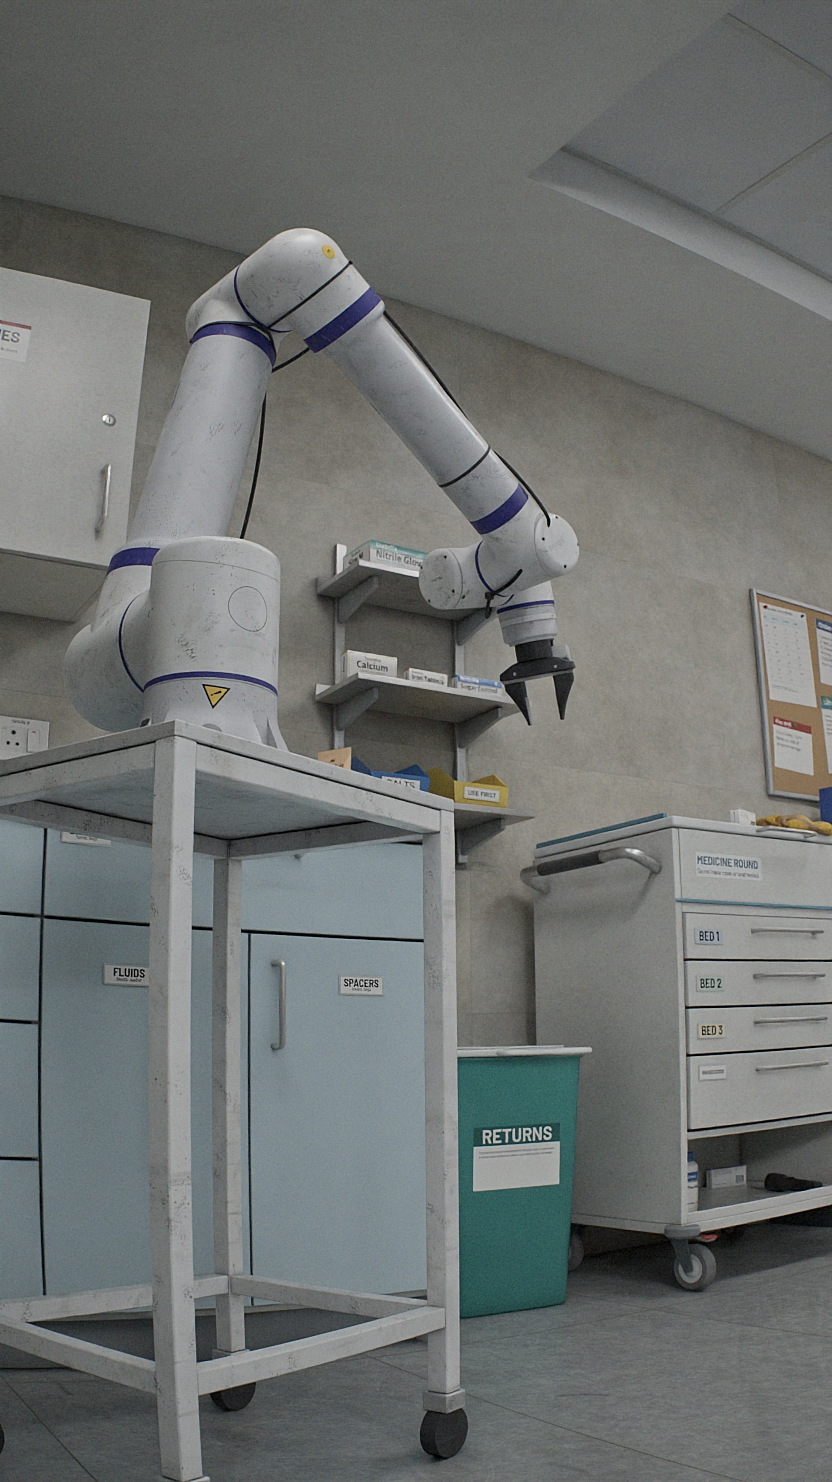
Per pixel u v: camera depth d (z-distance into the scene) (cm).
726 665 345.1
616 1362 173.6
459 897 281.5
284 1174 183.7
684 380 350.6
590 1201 248.6
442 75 227.2
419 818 144.3
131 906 181.0
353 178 261.5
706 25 208.1
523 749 300.3
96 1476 116.3
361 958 199.3
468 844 280.4
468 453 182.5
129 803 143.9
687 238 287.6
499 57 221.4
